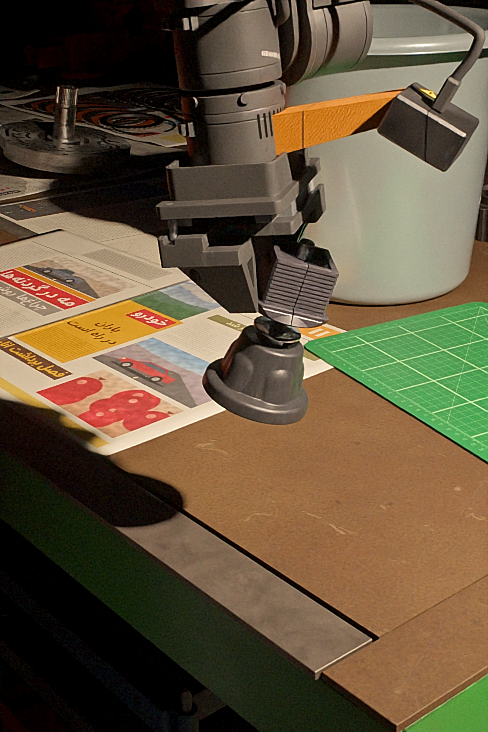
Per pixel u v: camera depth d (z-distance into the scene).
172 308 1.148
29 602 1.219
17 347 1.061
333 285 0.638
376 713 0.589
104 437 0.884
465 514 0.767
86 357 1.035
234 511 0.778
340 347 1.038
